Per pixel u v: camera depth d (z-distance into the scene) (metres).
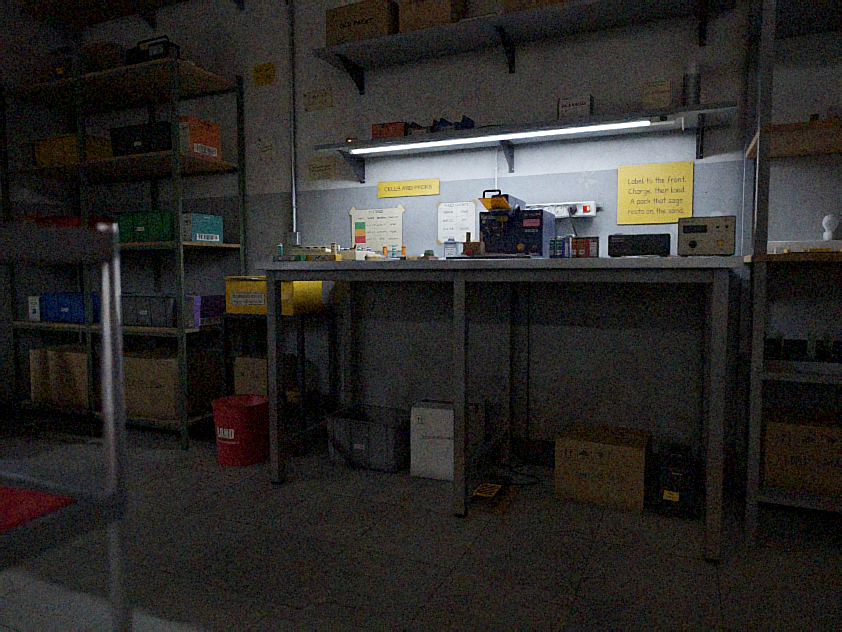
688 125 2.111
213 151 2.808
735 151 2.094
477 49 2.448
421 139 2.322
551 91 2.343
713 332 1.602
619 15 2.124
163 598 1.474
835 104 1.924
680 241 1.744
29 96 3.098
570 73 2.309
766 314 2.087
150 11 3.141
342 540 1.786
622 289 2.280
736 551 1.707
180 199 2.626
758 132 1.681
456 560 1.660
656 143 2.198
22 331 3.267
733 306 2.127
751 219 2.055
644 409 2.274
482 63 2.450
